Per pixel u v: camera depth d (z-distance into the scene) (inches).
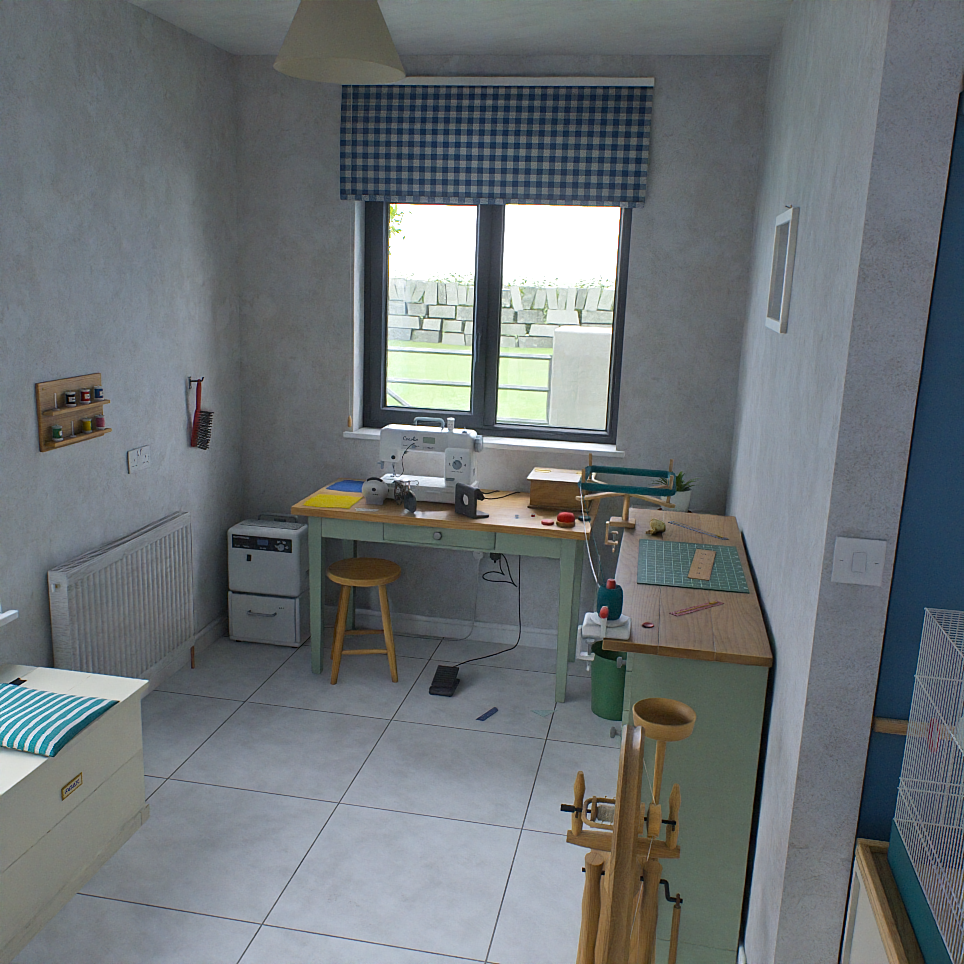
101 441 132.09
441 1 123.97
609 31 135.96
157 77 138.80
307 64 89.09
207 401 161.94
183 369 153.01
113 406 134.30
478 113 154.54
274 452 175.63
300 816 117.82
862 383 64.39
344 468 173.73
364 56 80.76
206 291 158.53
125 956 93.18
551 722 144.97
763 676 86.25
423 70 156.24
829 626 68.33
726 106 148.89
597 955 72.44
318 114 160.95
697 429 160.37
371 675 159.00
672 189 152.99
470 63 154.64
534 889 105.68
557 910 102.35
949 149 60.41
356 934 97.49
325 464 174.26
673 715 82.54
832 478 66.20
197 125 151.29
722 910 91.99
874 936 65.83
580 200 154.12
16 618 117.19
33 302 115.68
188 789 122.82
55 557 123.92
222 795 121.76
